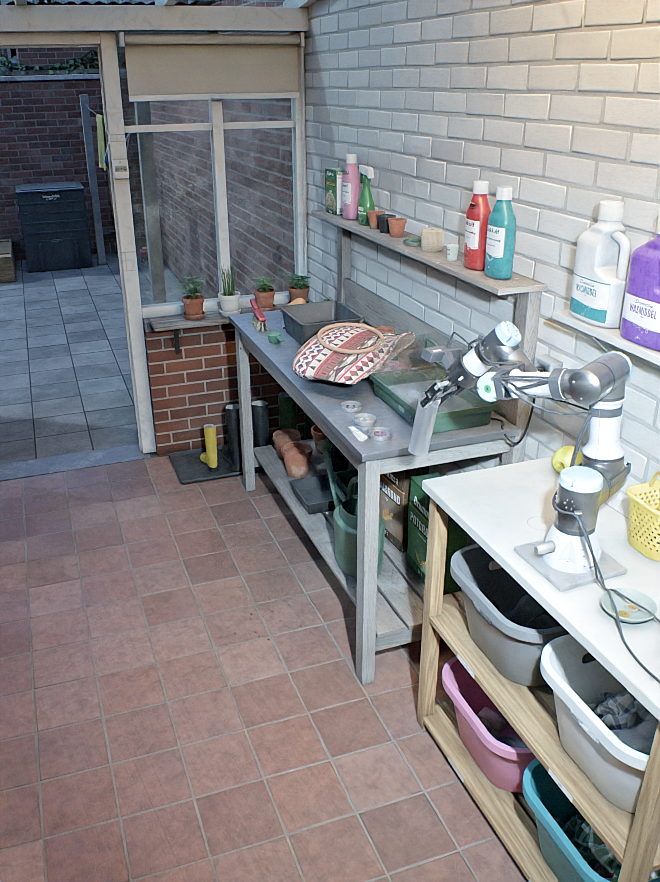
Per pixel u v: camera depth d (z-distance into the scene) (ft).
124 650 9.161
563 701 5.653
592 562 5.545
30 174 28.434
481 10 7.627
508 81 7.397
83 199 27.112
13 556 10.988
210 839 6.836
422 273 9.683
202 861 6.634
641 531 5.778
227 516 11.978
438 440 7.624
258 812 7.097
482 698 7.884
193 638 9.361
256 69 12.068
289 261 14.643
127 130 11.881
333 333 9.123
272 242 15.464
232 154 17.338
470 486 6.839
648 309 5.663
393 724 8.081
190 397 13.662
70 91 27.815
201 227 21.601
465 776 7.247
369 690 8.541
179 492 12.683
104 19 10.954
